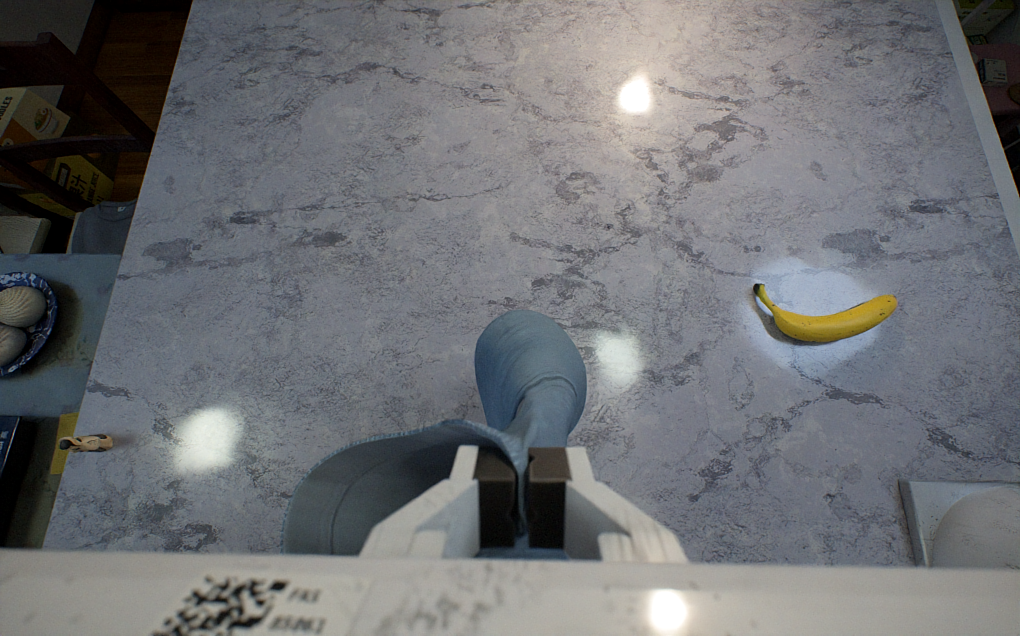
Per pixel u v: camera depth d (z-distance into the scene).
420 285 0.600
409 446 0.159
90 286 0.782
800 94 0.647
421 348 0.575
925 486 0.482
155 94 1.856
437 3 0.737
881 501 0.495
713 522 0.499
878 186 0.599
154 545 0.528
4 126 1.406
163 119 0.705
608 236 0.603
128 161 1.769
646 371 0.550
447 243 0.615
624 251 0.595
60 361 0.746
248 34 0.744
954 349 0.535
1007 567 0.405
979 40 1.545
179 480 0.547
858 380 0.532
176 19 1.968
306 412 0.561
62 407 0.724
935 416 0.516
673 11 0.703
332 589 0.052
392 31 0.726
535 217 0.617
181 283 0.622
